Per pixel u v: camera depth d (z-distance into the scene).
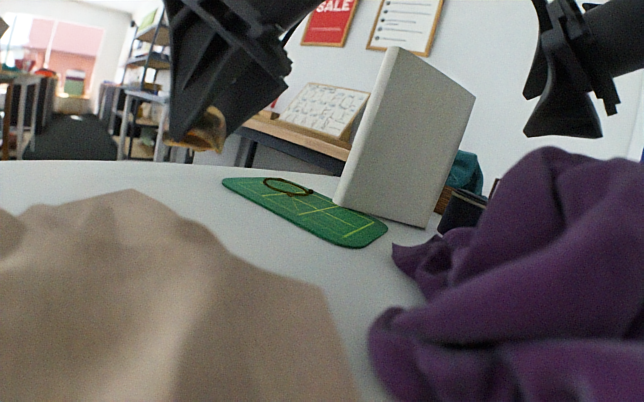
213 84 0.137
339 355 0.102
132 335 0.071
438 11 0.982
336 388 0.086
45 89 2.234
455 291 0.096
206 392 0.058
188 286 0.097
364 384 0.092
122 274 0.095
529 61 0.811
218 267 0.117
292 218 0.238
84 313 0.068
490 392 0.072
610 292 0.052
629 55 0.084
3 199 0.098
